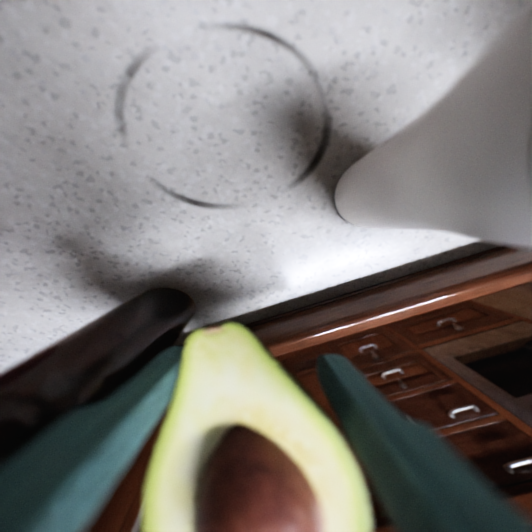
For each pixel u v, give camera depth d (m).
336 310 0.116
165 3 0.074
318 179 0.103
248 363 0.059
